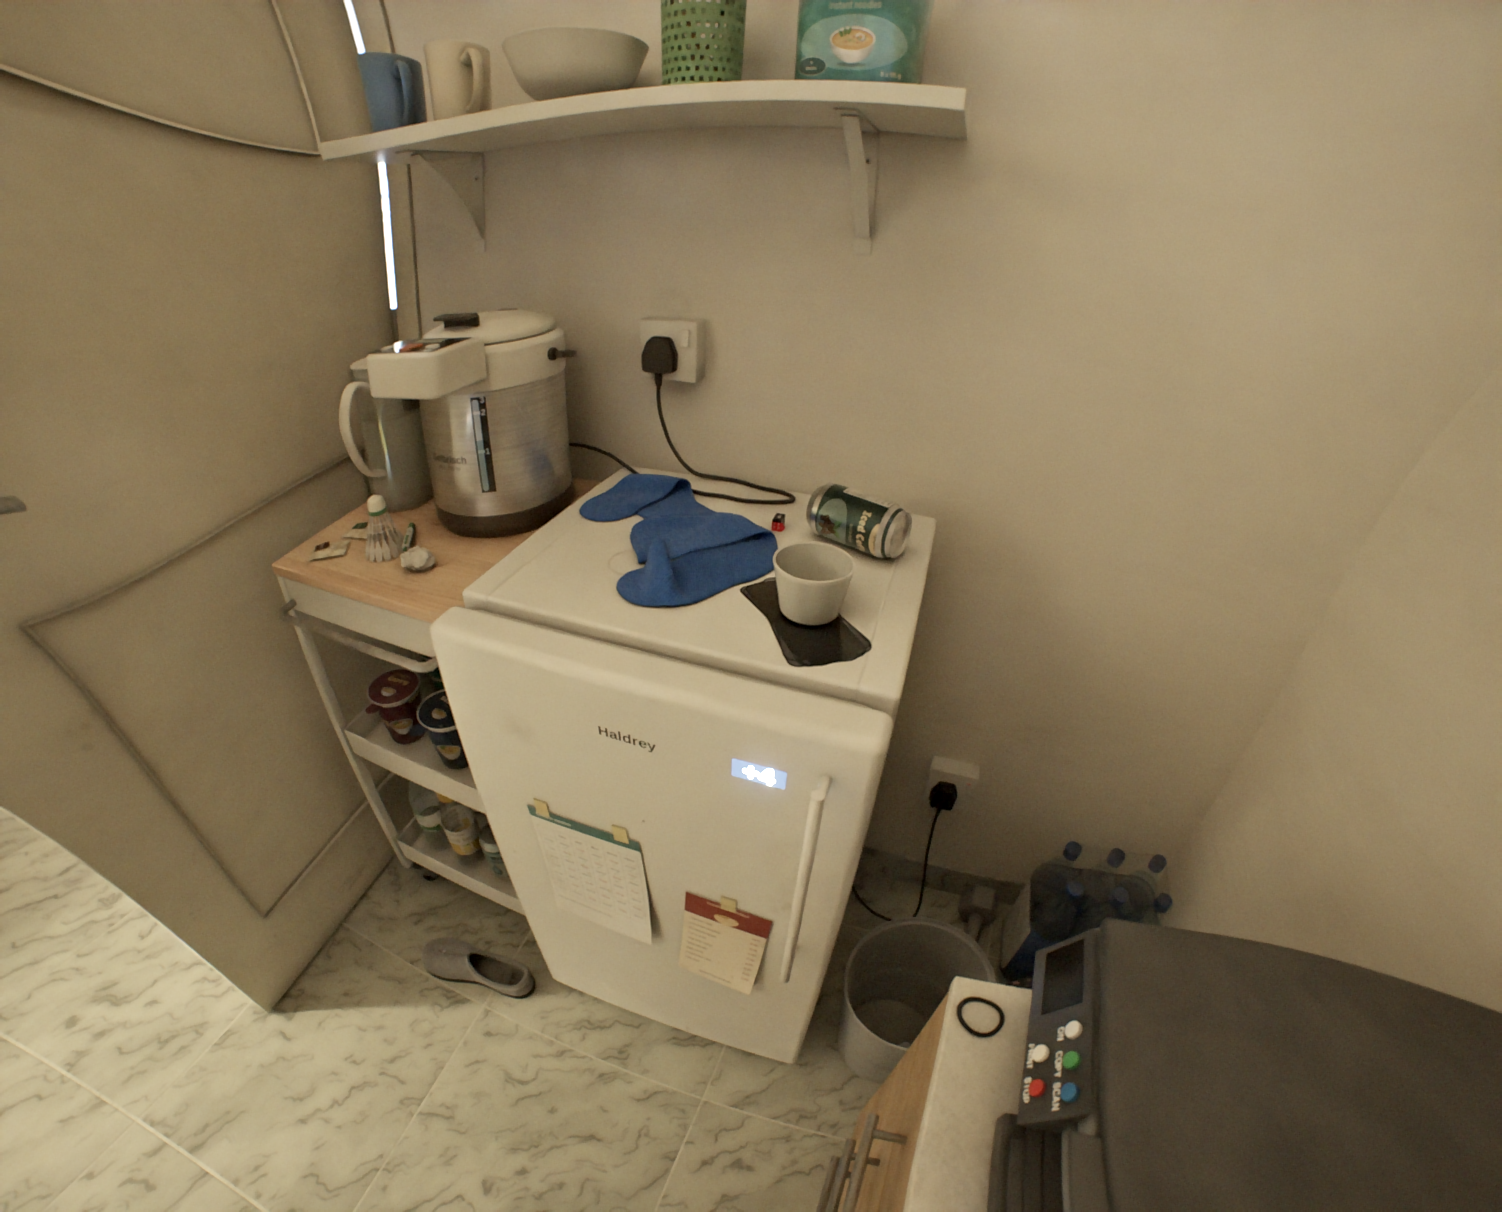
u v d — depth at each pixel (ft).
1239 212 1.851
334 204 2.606
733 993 2.835
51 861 3.843
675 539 2.561
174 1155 2.596
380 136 2.090
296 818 3.328
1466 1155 1.041
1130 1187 0.967
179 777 2.499
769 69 2.112
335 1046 3.068
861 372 2.755
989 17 1.791
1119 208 2.001
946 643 3.342
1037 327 2.391
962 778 3.639
